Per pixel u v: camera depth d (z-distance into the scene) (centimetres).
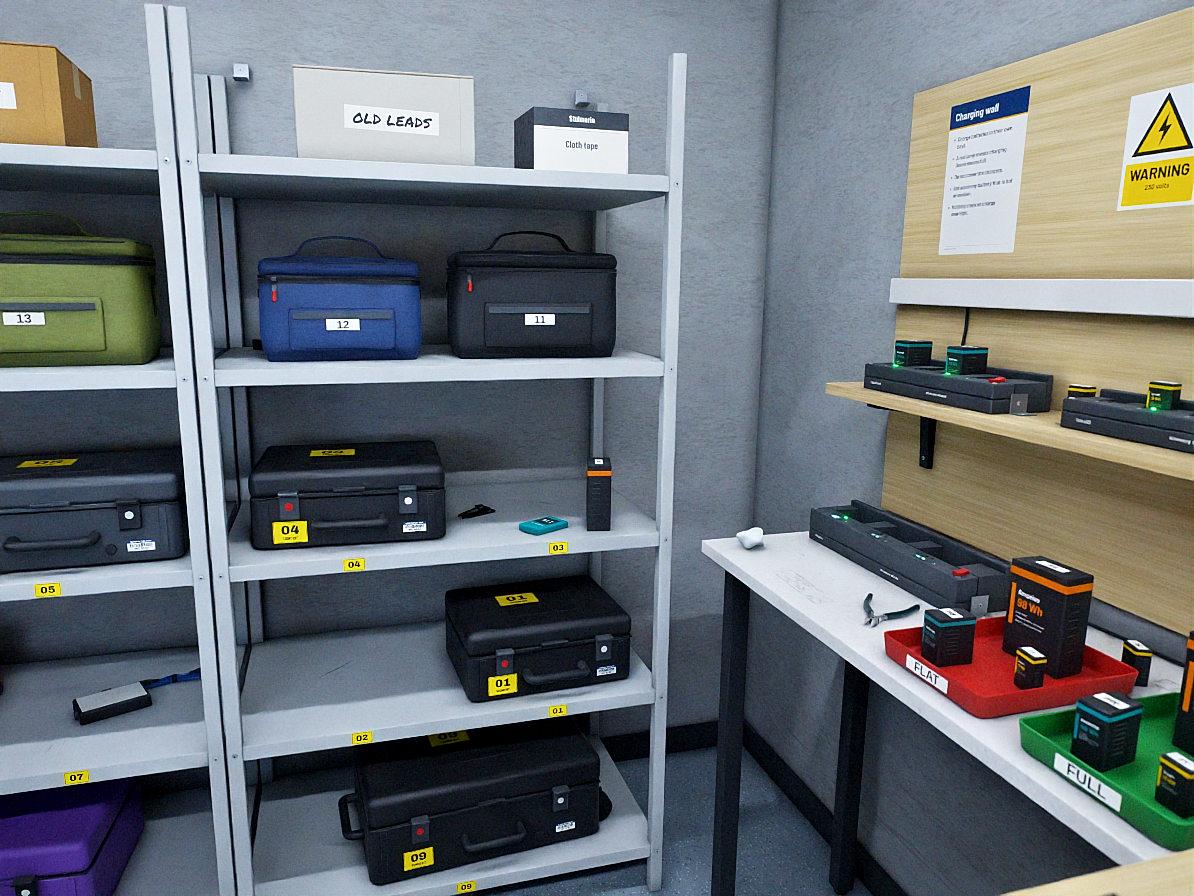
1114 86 124.2
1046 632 112.9
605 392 223.3
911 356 157.0
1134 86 121.1
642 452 229.7
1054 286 132.7
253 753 160.6
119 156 135.9
